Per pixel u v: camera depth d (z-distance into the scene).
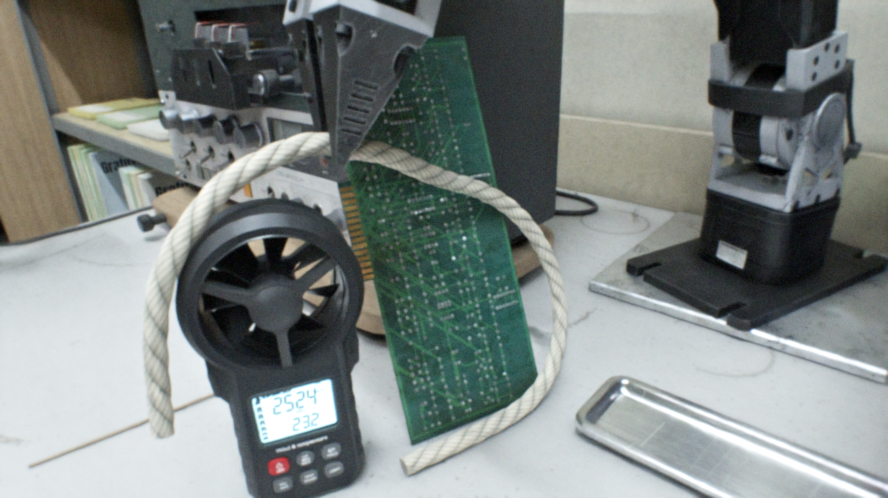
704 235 0.496
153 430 0.244
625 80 0.680
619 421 0.340
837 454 0.310
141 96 1.690
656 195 0.681
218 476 0.317
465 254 0.353
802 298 0.432
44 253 0.636
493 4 0.386
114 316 0.493
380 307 0.328
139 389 0.394
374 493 0.302
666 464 0.296
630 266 0.502
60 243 0.663
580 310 0.471
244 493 0.305
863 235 0.541
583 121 0.716
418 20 0.212
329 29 0.216
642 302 0.467
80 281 0.562
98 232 0.692
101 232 0.691
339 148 0.246
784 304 0.425
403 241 0.336
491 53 0.398
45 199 1.569
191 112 0.606
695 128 0.641
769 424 0.335
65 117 1.442
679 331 0.434
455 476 0.311
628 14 0.650
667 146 0.651
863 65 0.512
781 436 0.326
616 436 0.317
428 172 0.300
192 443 0.342
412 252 0.338
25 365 0.426
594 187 0.737
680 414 0.341
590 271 0.537
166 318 0.231
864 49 0.507
